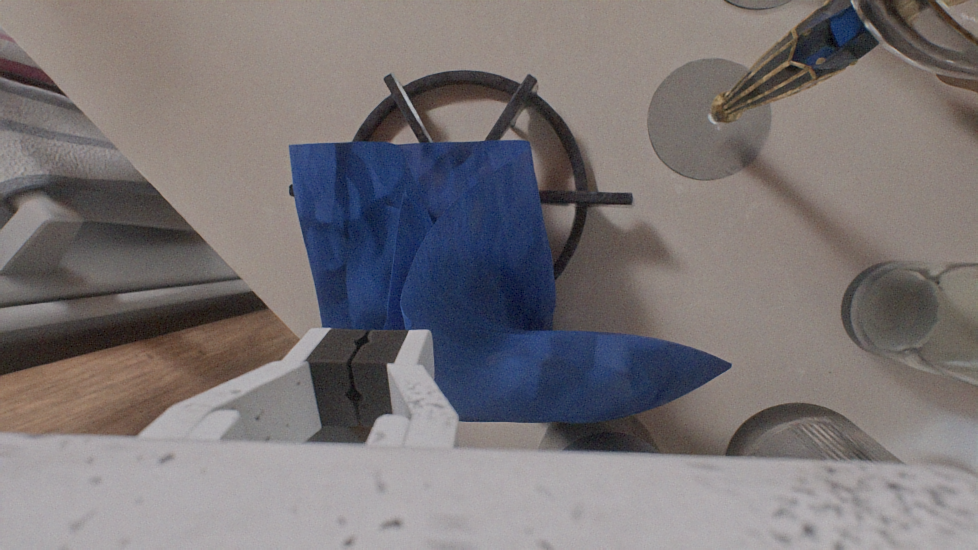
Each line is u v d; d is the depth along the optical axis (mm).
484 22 287
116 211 412
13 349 318
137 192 402
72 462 52
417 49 292
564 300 295
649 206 287
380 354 90
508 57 288
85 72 310
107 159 392
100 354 342
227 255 311
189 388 384
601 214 290
